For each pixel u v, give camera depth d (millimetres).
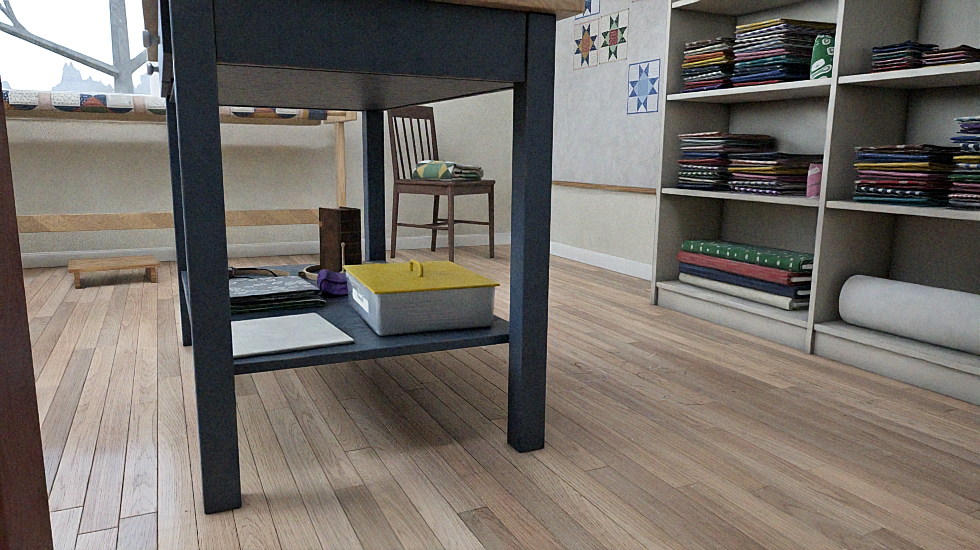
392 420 1589
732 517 1182
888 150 1935
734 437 1517
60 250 3592
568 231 4081
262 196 3978
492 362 2038
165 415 1601
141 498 1219
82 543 1079
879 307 2008
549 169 1338
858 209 1982
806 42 2303
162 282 3194
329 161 4108
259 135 3915
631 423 1590
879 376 1955
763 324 2341
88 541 1085
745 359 2102
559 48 3988
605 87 3608
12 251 148
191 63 1042
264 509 1188
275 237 4048
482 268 3697
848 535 1130
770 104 2651
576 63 3836
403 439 1484
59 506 1188
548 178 1340
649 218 3394
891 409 1700
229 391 1148
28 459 149
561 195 4125
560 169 4066
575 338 2316
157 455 1393
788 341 2251
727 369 2001
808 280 2307
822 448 1466
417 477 1312
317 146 4063
